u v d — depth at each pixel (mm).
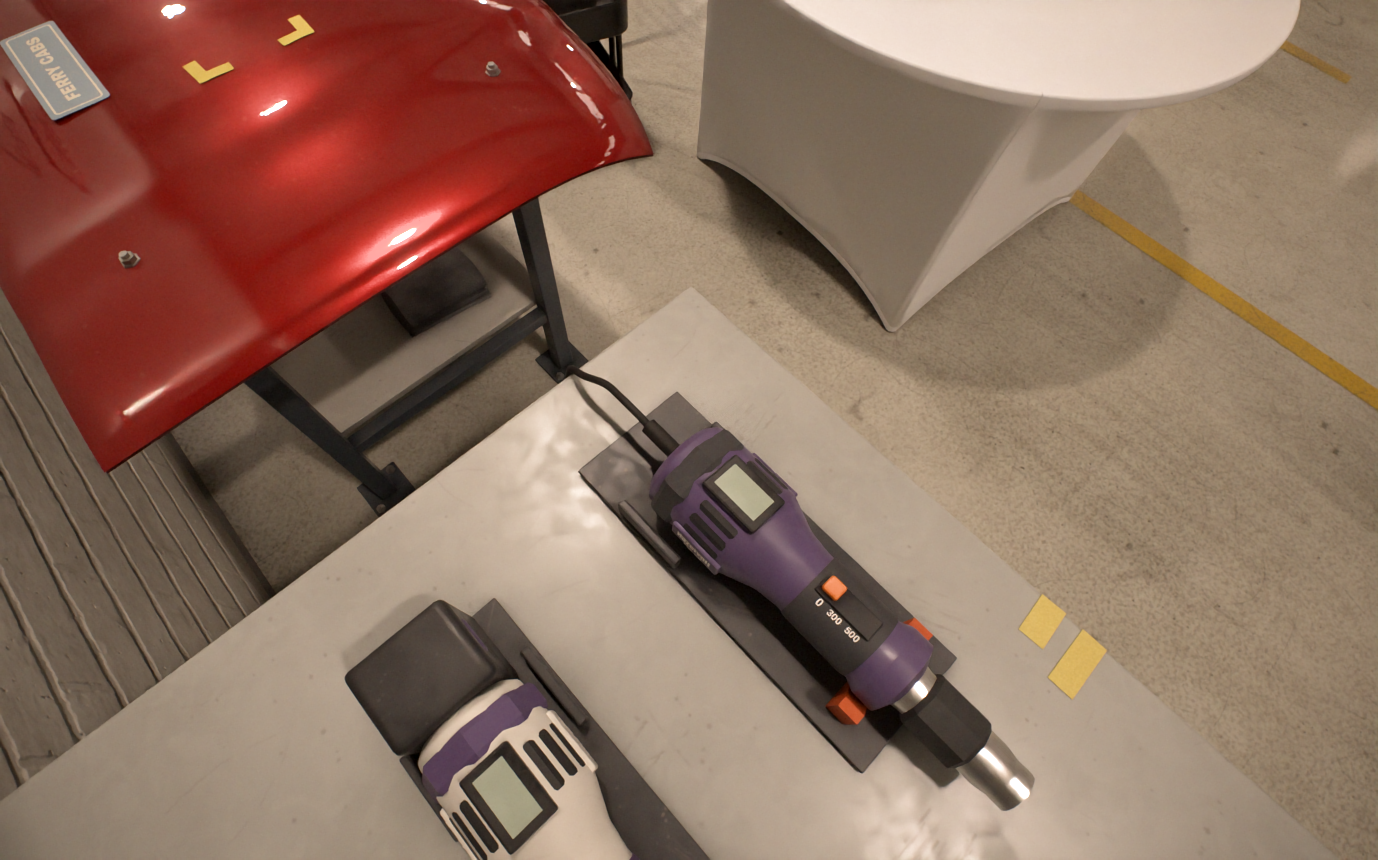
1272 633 1421
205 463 1499
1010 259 1873
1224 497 1564
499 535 550
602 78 982
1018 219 1692
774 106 1578
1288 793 1277
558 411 604
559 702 487
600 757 471
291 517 1451
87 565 862
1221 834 469
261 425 1547
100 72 849
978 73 1058
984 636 528
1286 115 2226
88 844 438
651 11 2326
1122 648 1395
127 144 798
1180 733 500
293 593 521
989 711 502
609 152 921
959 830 465
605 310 1735
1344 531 1536
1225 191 2041
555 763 402
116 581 896
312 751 471
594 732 478
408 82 882
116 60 859
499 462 579
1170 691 1358
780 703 500
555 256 1809
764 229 1883
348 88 863
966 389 1672
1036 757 489
